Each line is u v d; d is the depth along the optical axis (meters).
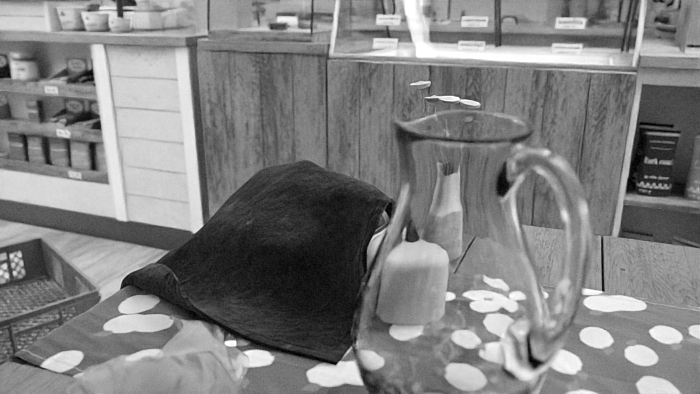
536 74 1.786
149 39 2.262
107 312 0.601
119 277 2.330
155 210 2.543
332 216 0.629
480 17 1.863
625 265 0.718
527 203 1.916
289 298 0.602
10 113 2.894
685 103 1.909
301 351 0.531
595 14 3.753
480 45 1.857
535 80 1.792
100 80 2.422
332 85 2.043
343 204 0.627
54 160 2.752
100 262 2.461
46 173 2.718
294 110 2.128
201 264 0.663
